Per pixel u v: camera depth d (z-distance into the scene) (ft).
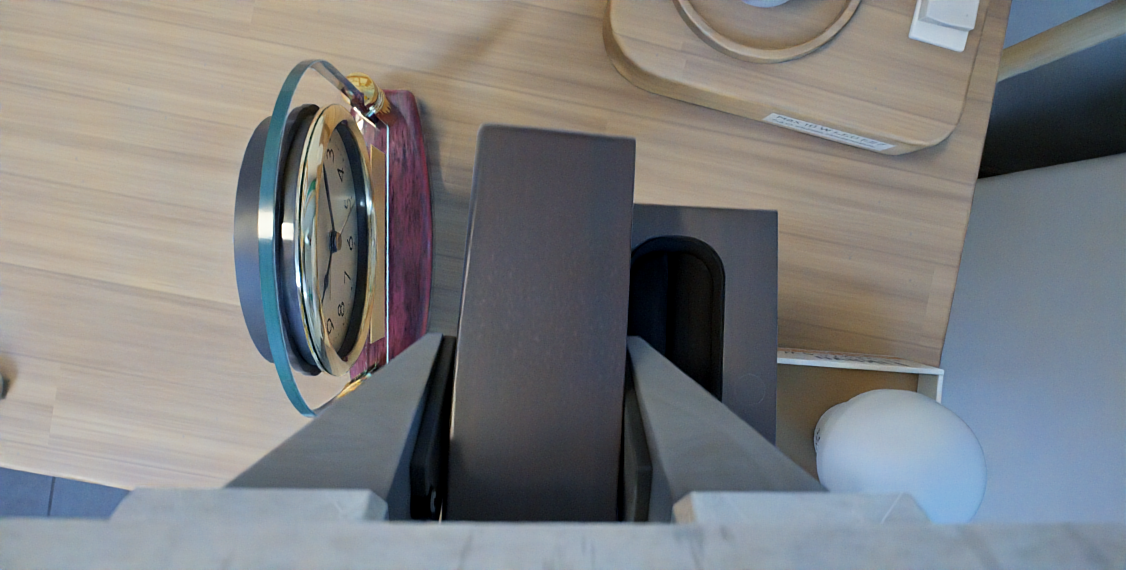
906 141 1.096
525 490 0.299
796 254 1.198
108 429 1.152
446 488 0.295
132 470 1.157
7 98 1.124
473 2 1.155
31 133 1.128
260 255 0.615
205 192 1.145
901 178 1.202
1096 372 2.030
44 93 1.126
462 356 0.305
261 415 1.164
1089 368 2.057
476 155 0.323
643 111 1.176
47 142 1.129
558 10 1.162
